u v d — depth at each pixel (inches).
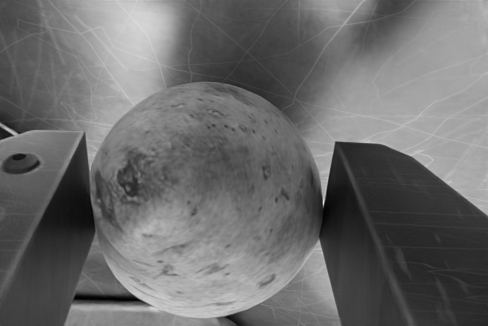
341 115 4.84
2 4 4.35
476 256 2.94
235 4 3.91
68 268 3.53
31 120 5.92
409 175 3.67
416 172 3.72
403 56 4.06
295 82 4.55
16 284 2.58
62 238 3.37
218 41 4.28
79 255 3.82
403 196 3.42
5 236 2.77
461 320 2.50
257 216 3.12
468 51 3.90
